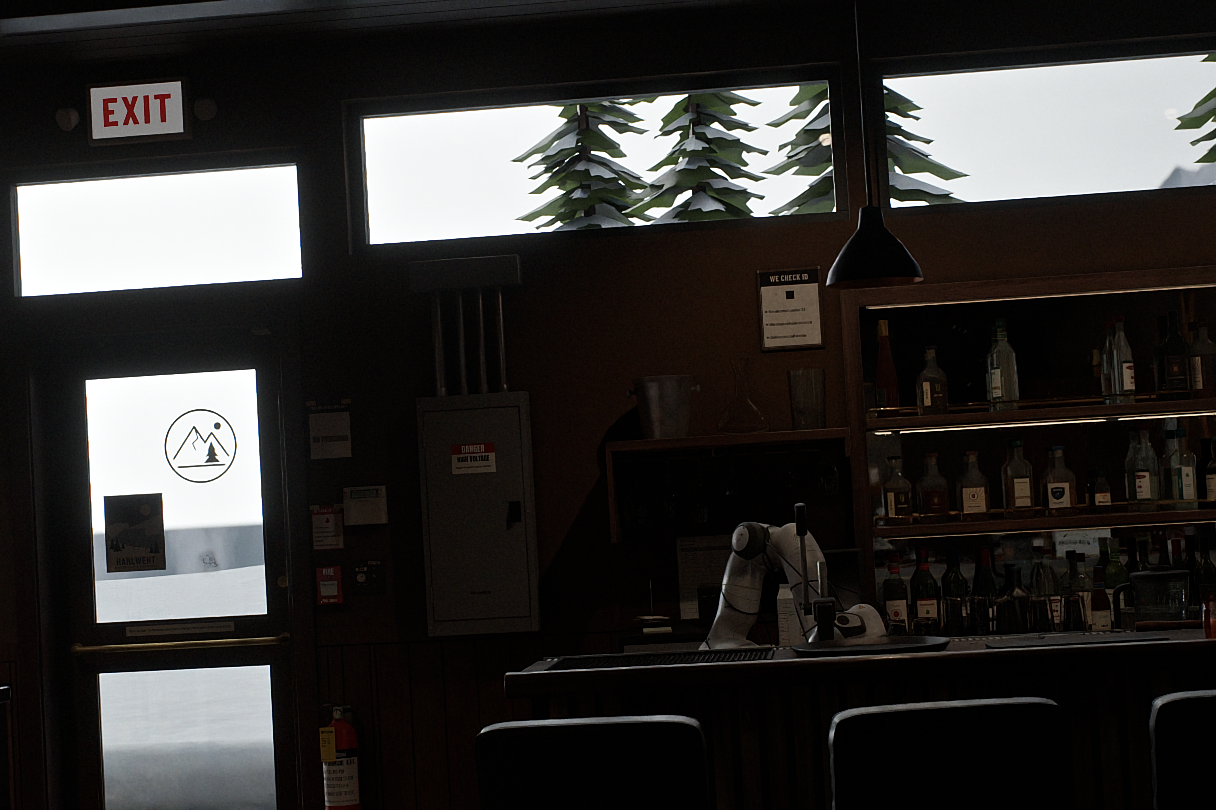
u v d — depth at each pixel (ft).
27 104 24.238
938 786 11.734
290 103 23.903
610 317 23.415
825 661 14.263
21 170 24.476
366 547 23.613
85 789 24.443
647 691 14.374
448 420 23.220
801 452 23.131
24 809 23.921
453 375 23.581
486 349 23.552
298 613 23.614
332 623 23.621
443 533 23.177
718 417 23.244
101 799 24.445
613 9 22.705
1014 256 22.963
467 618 23.113
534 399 23.472
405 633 23.527
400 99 24.006
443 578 23.158
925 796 11.740
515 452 23.126
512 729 11.936
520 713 23.354
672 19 23.343
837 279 15.125
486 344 23.554
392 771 23.483
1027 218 22.964
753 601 18.416
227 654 24.323
